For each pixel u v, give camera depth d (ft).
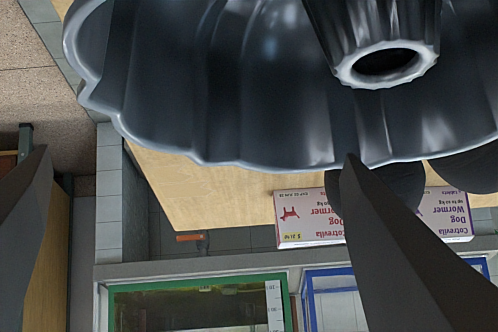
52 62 6.891
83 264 9.575
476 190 1.596
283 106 1.310
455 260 0.395
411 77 0.951
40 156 0.470
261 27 1.285
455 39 1.263
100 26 0.892
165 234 9.639
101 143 8.184
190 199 2.436
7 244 0.412
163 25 1.163
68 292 9.219
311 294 7.445
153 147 1.115
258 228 9.609
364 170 0.483
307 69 1.326
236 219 2.722
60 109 7.912
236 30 1.259
